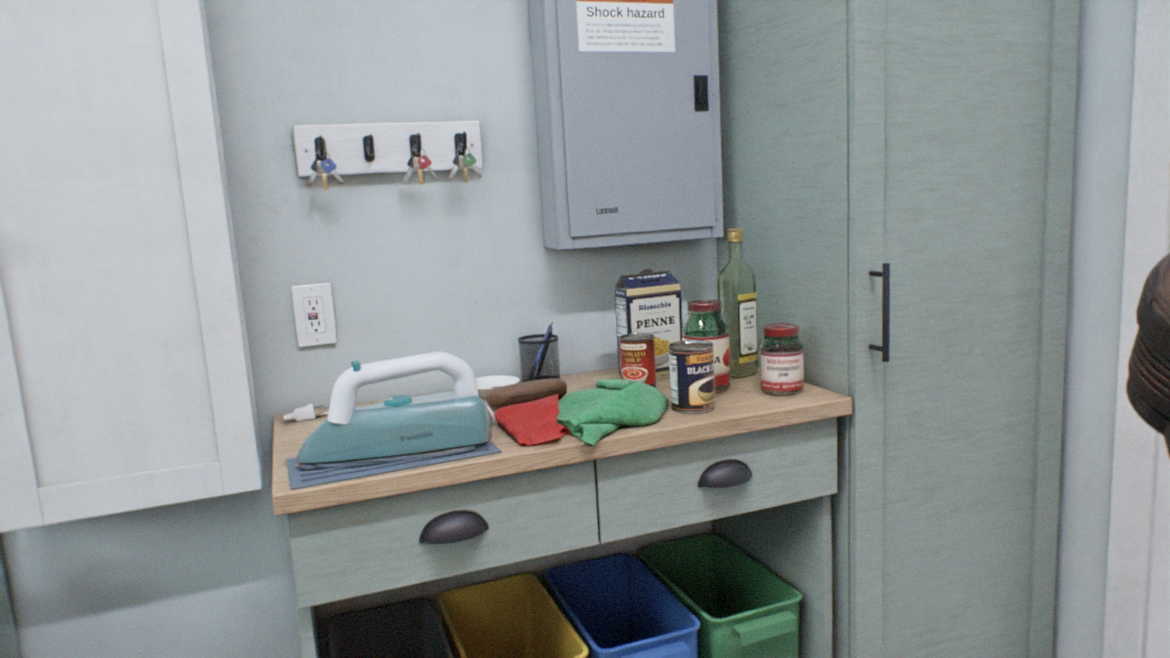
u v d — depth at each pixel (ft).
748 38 5.253
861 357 4.629
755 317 5.252
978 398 5.023
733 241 5.170
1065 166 4.979
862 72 4.369
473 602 5.461
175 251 4.340
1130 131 4.716
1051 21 4.814
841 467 4.839
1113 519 5.036
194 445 4.505
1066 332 5.253
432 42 5.049
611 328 5.744
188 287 4.386
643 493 4.323
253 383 4.937
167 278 4.344
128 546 4.830
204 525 4.965
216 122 4.377
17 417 4.165
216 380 4.475
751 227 5.471
